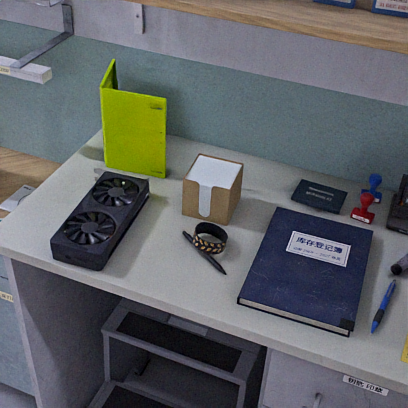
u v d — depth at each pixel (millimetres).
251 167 1315
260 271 1026
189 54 1272
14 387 1817
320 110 1227
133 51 1321
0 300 1560
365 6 1011
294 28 943
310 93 1214
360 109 1191
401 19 968
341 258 1061
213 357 1444
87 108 1467
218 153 1354
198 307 979
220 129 1350
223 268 1055
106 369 1599
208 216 1150
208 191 1117
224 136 1356
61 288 1380
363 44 915
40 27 1384
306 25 933
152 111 1173
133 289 1005
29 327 1286
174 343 1472
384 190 1267
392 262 1087
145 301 1005
